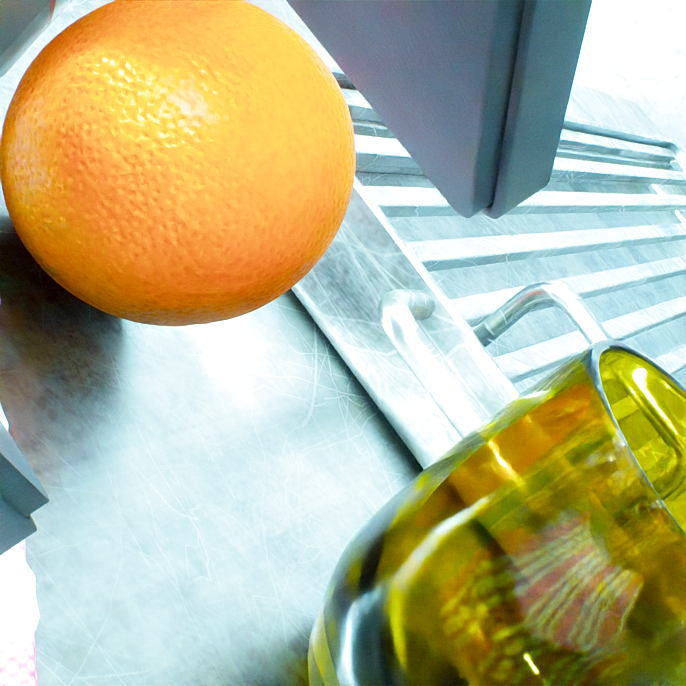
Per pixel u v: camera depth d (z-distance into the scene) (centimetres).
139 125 26.4
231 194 26.8
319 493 33.2
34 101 27.7
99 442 27.8
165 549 27.1
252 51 27.4
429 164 11.5
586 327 36.9
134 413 29.4
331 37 11.8
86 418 28.0
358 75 11.8
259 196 27.1
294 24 57.6
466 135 10.3
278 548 30.2
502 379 36.9
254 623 27.7
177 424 30.4
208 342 34.0
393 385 38.1
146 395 30.2
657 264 65.2
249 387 34.0
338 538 32.5
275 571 29.6
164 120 26.4
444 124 10.6
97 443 27.7
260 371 35.0
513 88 9.6
